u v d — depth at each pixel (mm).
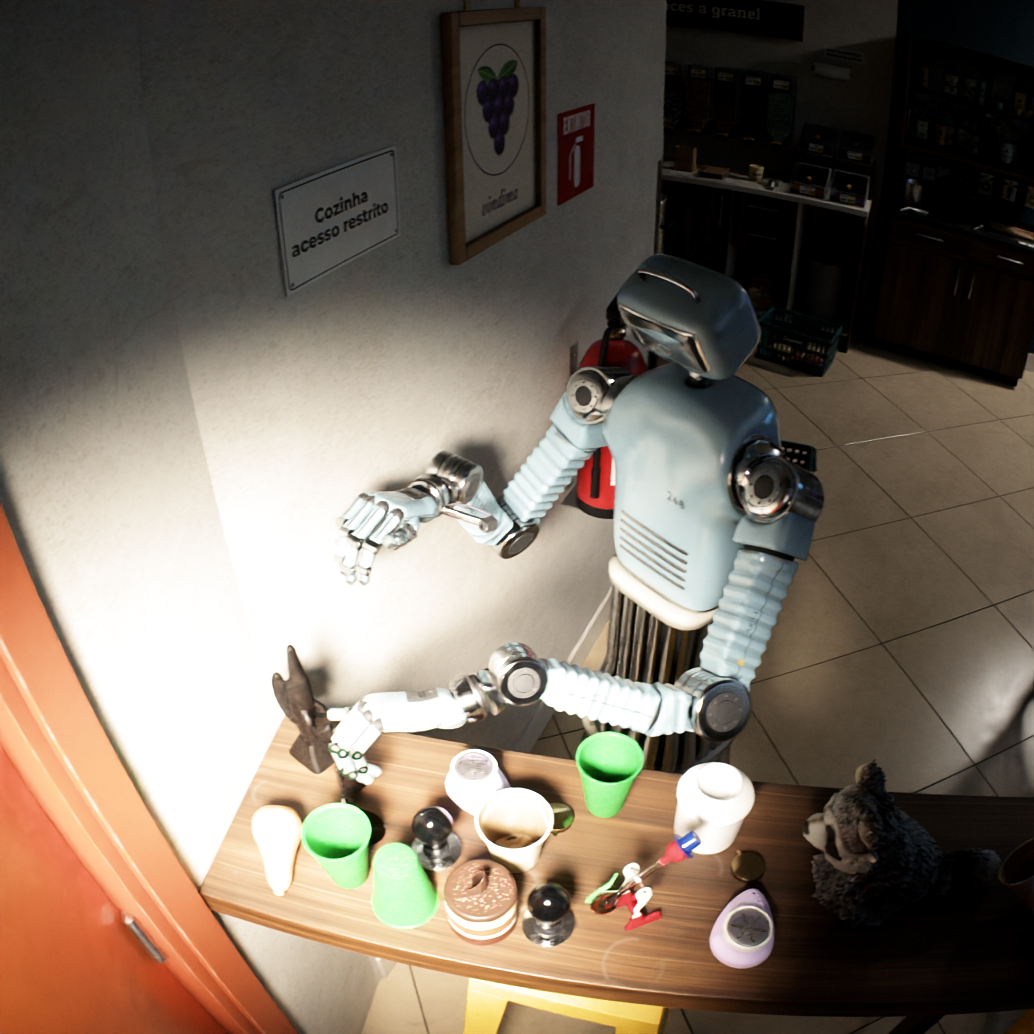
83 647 728
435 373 1383
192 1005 1018
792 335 4348
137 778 832
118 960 812
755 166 4490
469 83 1190
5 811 642
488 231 1389
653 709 1099
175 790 915
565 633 2489
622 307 1146
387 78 1018
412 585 1507
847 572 3074
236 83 781
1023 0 3330
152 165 721
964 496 3481
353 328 1135
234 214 855
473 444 1588
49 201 586
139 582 821
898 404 4170
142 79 664
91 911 779
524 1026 1746
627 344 1878
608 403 1342
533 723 2390
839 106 4306
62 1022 621
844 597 2963
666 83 4706
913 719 2474
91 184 636
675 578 1356
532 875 1003
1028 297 4031
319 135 938
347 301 1103
